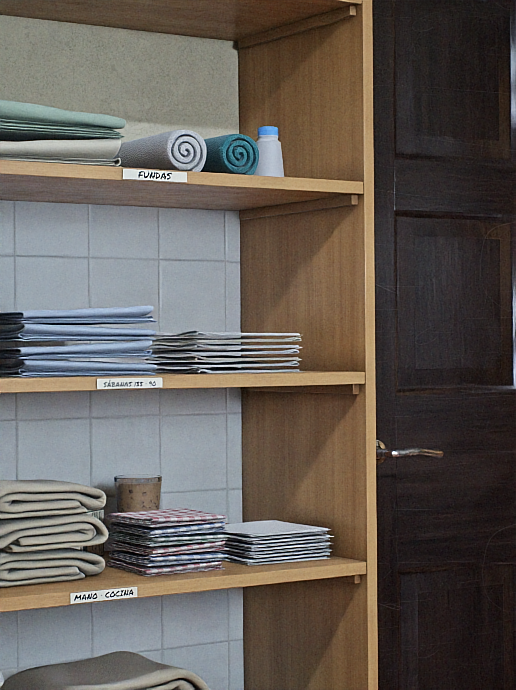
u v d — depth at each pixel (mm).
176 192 2813
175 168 2744
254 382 2741
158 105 3122
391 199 3116
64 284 3010
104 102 3058
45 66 2992
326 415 2971
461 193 3204
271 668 3132
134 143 2838
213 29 3090
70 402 3015
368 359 2871
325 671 2979
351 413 2905
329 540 2966
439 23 3182
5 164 2493
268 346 2868
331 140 2952
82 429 3029
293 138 3057
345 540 2923
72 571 2658
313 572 2806
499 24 3262
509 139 3282
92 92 3044
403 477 3127
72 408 3017
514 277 3283
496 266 3253
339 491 2938
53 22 3001
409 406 3135
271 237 3123
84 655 3028
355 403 2895
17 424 2958
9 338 2643
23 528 2613
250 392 3190
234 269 3215
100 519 2960
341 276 2929
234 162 2800
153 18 2982
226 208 3150
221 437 3196
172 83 3140
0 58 2943
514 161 3283
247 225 3196
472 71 3224
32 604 2514
